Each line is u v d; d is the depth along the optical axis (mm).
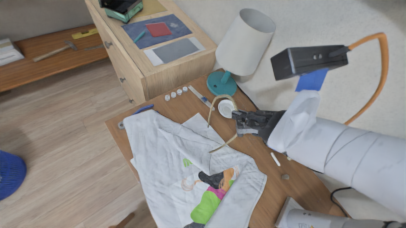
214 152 507
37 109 1127
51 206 905
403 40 278
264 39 377
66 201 934
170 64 575
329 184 593
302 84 179
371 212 502
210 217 426
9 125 1036
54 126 1105
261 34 363
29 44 1088
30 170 956
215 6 604
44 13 1104
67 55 1121
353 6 310
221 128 563
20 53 1001
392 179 111
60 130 1103
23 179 921
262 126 243
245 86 708
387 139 125
